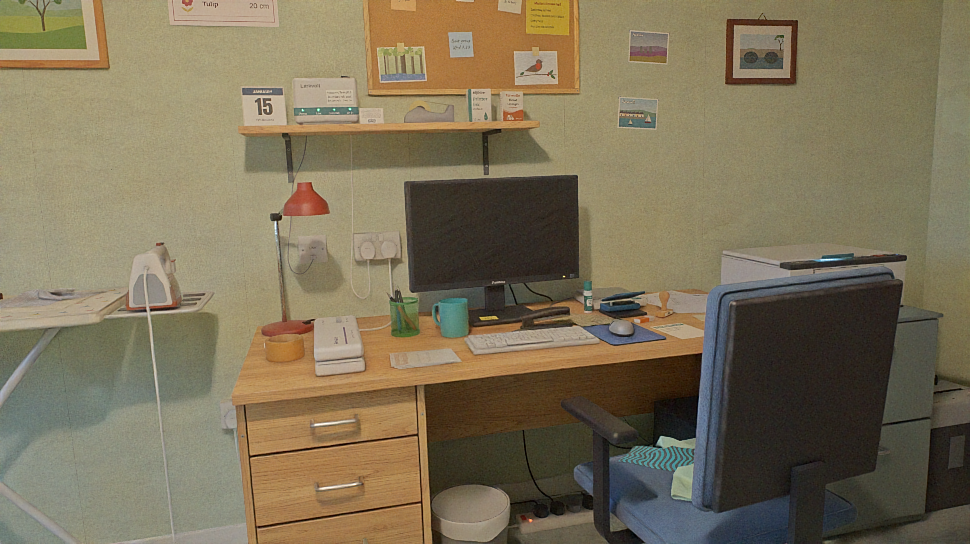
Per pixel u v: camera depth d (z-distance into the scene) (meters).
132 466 2.038
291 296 2.084
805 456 1.233
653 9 2.246
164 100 1.919
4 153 1.839
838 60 2.450
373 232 2.102
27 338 1.918
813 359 1.185
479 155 2.169
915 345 2.001
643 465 1.579
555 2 2.149
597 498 1.402
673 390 2.363
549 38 2.163
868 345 1.230
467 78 2.115
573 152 2.247
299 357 1.647
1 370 1.913
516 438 2.343
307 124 1.872
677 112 2.320
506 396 2.208
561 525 2.182
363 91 2.051
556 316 1.862
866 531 2.101
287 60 1.985
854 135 2.512
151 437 2.040
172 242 1.977
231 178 1.993
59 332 1.936
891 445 2.033
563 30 2.169
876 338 1.234
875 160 2.551
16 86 1.824
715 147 2.376
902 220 2.622
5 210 1.859
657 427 2.261
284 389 1.425
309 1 1.977
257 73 1.970
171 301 1.643
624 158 2.295
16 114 1.833
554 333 1.731
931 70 2.557
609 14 2.210
